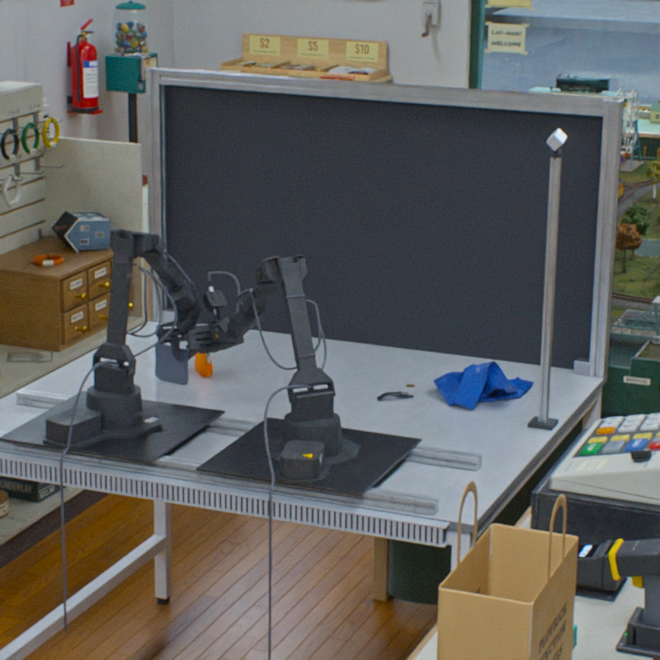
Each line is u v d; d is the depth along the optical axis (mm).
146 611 5329
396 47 10857
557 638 2732
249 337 5013
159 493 3937
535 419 4325
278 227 4977
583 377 4697
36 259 5910
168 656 5048
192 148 5014
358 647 5117
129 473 3977
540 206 4683
